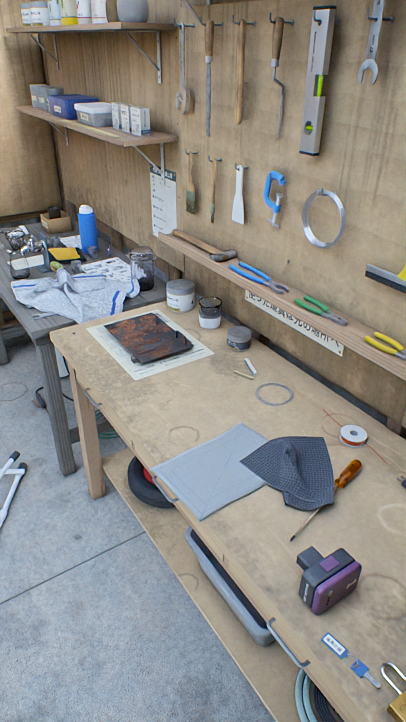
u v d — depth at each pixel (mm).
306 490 1175
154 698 1563
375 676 844
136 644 1703
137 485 1984
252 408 1459
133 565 1959
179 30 1535
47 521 2136
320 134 1213
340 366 1481
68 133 2727
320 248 1370
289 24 1239
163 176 2005
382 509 1146
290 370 1629
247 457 1277
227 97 1509
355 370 1434
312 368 1683
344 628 913
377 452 1305
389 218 1160
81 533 2085
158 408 1456
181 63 1575
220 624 1588
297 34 1227
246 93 1407
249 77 1407
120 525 2120
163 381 1572
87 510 2187
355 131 1169
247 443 1324
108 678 1611
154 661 1656
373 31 1014
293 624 918
